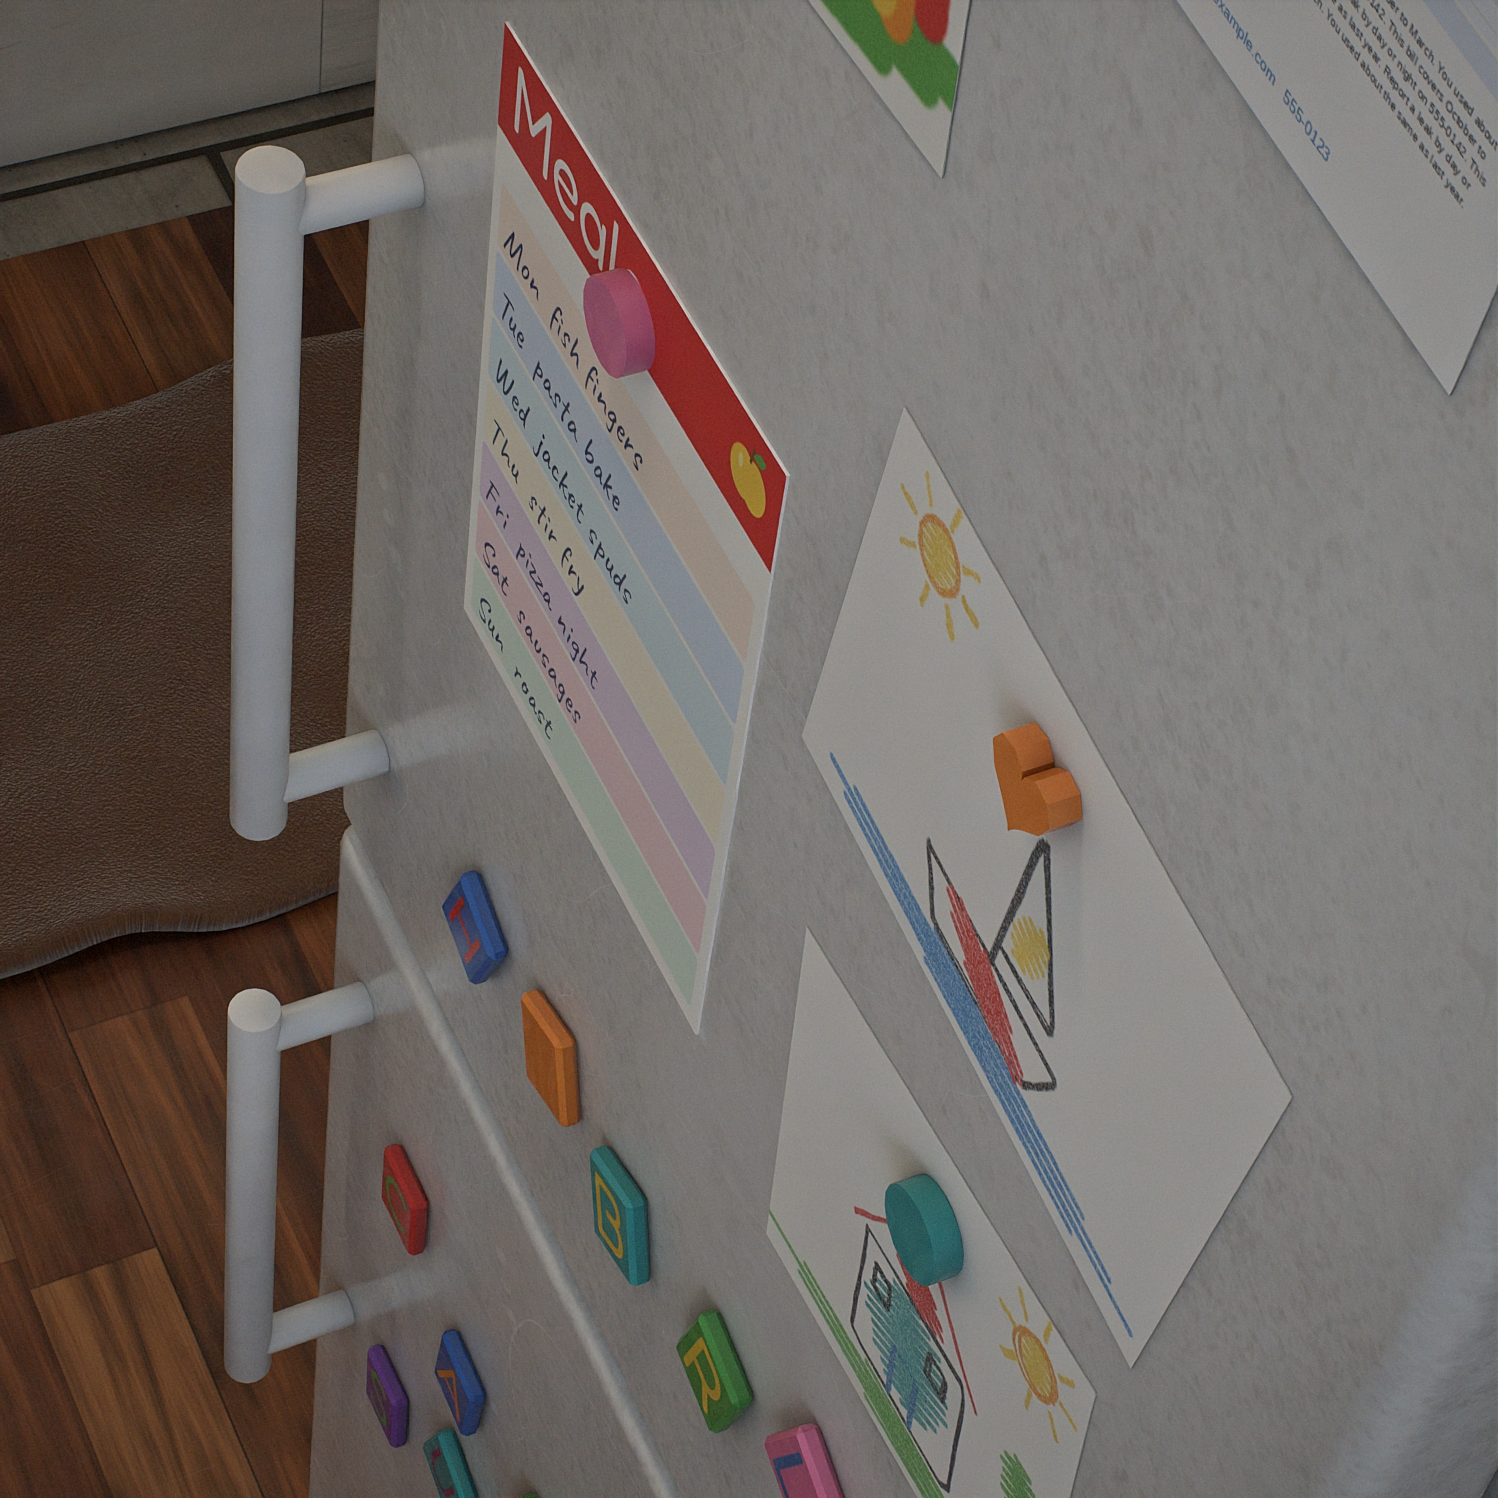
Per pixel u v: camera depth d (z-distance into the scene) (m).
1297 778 0.812
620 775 1.221
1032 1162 1.001
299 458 2.582
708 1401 1.296
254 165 1.213
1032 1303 1.028
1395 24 0.698
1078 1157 0.973
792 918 1.116
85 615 2.476
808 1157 1.159
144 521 2.527
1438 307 0.711
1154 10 0.778
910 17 0.879
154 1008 2.318
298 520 2.542
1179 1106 0.909
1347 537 0.765
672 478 1.103
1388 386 0.736
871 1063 1.088
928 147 0.889
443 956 1.482
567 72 1.092
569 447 1.177
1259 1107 0.871
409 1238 1.626
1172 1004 0.897
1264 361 0.776
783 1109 1.168
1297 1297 0.882
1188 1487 0.969
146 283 2.683
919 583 0.963
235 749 1.435
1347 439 0.755
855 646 1.013
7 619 2.472
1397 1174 0.821
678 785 1.172
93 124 2.729
